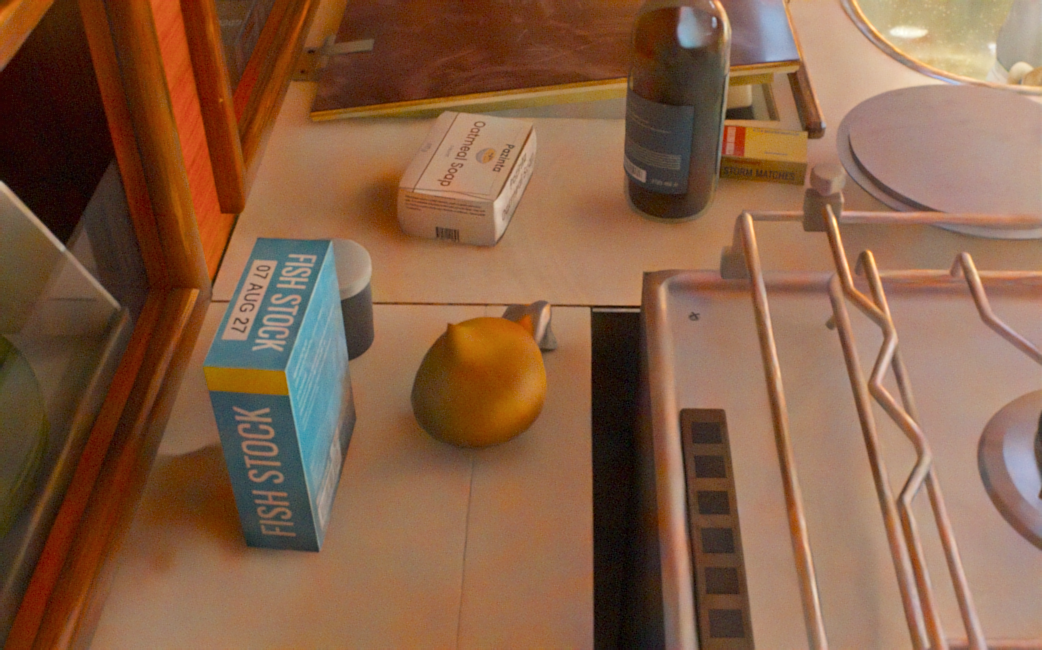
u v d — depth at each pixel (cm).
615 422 71.8
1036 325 60.6
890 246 70.4
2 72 59.9
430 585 52.3
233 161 67.9
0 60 38.9
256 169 72.6
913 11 117.9
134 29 52.2
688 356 59.2
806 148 75.3
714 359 59.0
